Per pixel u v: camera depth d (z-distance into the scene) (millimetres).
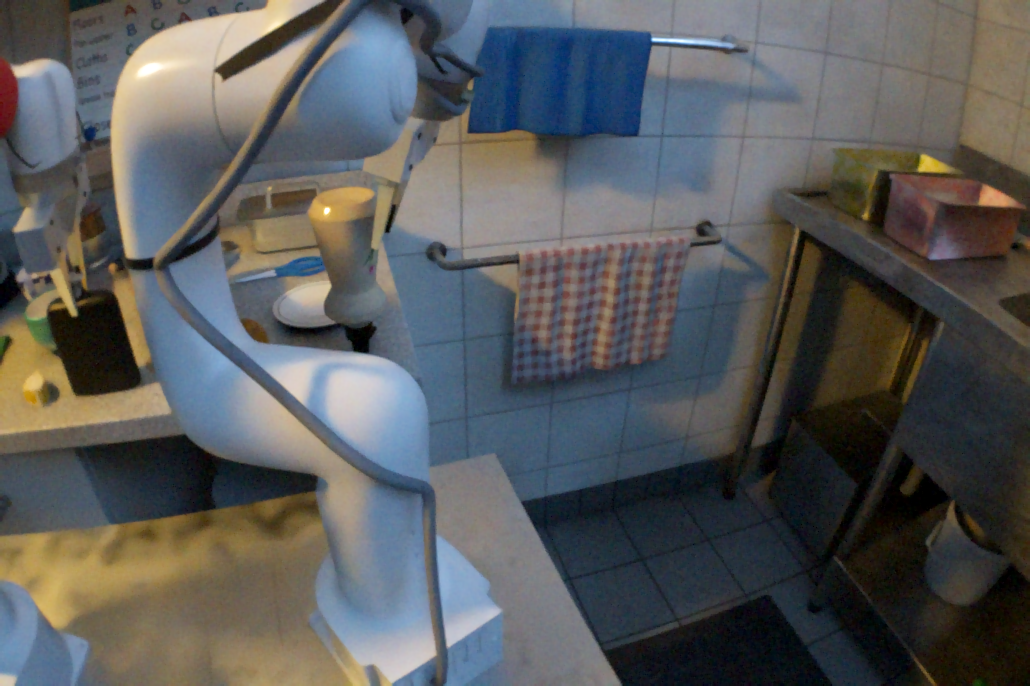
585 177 1171
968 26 1255
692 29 1078
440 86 485
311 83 250
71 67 747
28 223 400
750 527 1624
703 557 1536
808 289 1516
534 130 999
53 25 706
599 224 1233
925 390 974
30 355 623
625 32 969
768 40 1133
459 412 1361
